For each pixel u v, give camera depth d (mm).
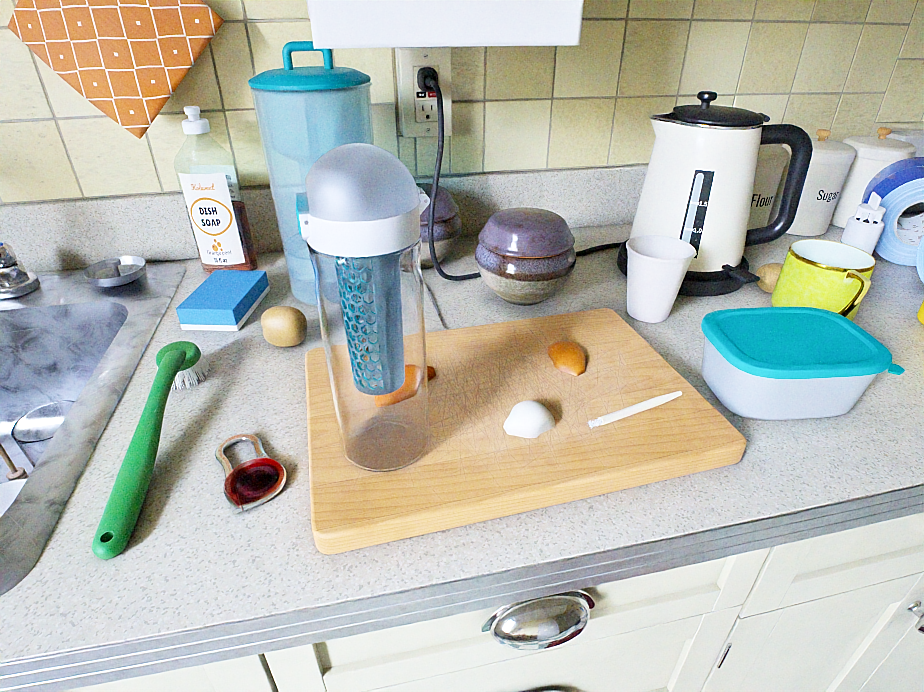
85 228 770
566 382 521
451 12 529
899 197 773
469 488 407
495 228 646
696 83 865
